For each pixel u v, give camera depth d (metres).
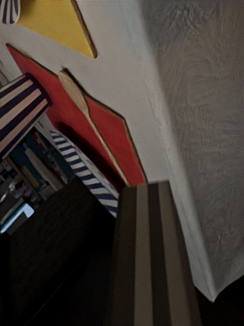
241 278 0.646
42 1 0.188
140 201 0.068
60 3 0.169
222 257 0.330
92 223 0.625
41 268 0.601
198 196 0.242
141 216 0.064
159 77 0.166
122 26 0.141
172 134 0.191
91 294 0.505
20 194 5.884
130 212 0.066
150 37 0.152
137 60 0.151
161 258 0.052
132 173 0.263
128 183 0.289
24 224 0.976
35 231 0.830
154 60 0.159
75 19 0.166
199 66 0.191
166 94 0.175
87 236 0.591
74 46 0.191
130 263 0.053
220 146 0.235
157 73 0.164
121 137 0.227
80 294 0.504
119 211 0.068
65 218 0.748
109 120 0.225
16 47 0.341
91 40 0.177
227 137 0.236
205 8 0.176
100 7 0.146
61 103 0.314
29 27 0.242
